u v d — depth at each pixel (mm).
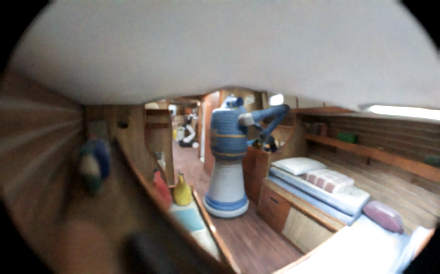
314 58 134
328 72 169
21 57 53
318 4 52
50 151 224
